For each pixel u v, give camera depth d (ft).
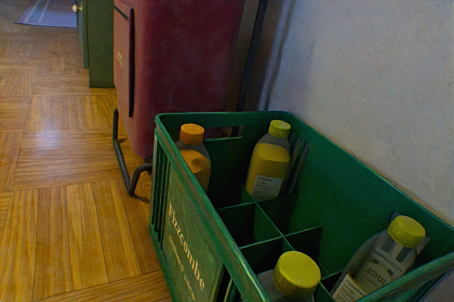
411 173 1.378
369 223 1.505
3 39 5.539
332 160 1.689
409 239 1.104
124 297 1.564
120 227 1.993
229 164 2.065
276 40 2.212
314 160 1.827
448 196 1.234
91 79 4.035
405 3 1.325
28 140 2.696
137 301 1.559
